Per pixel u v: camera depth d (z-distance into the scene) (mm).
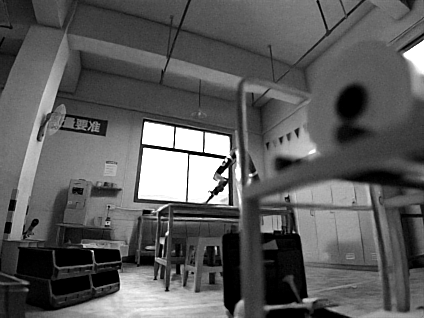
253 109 6555
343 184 3319
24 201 2650
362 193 3014
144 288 2031
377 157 281
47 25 3122
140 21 3866
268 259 1262
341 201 3307
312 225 3749
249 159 2698
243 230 559
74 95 4797
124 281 2321
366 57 486
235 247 1275
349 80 524
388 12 3054
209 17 3923
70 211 3783
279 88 837
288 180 434
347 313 1231
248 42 4444
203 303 1584
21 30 3145
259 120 6510
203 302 1612
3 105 2599
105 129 4829
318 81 619
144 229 4511
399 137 257
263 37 4322
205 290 2022
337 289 1887
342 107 556
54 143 4361
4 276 830
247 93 6017
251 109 6527
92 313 1231
